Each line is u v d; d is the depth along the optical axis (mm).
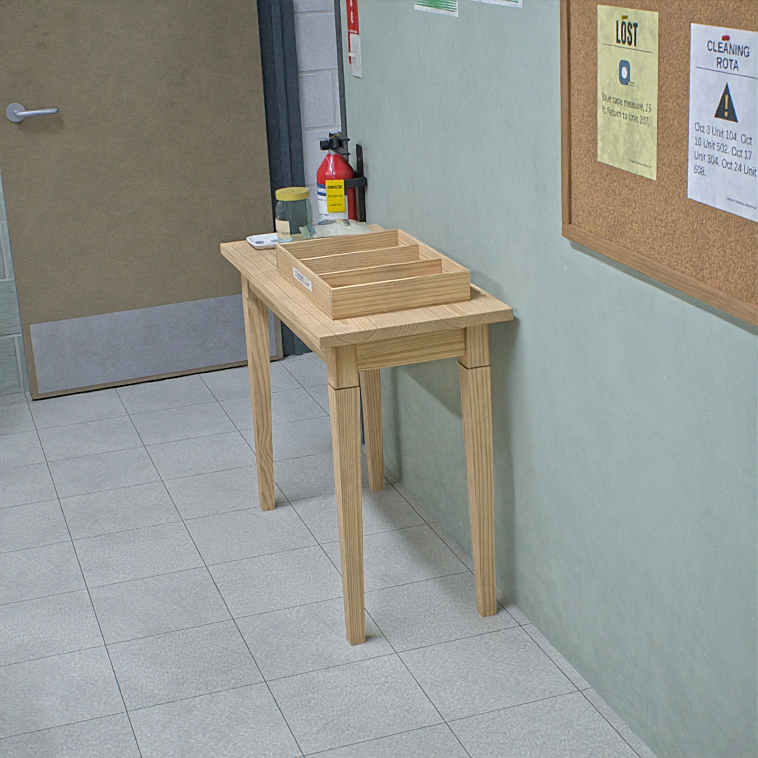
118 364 4998
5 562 3735
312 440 4457
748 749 2426
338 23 4005
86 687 3120
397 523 3847
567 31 2633
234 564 3659
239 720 2966
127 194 4838
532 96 2864
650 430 2595
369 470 4056
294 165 5074
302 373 5080
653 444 2592
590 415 2828
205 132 4874
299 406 4756
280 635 3298
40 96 4641
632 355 2618
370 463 4032
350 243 3491
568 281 2833
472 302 3127
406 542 3733
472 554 3617
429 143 3469
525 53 2865
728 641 2437
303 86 5042
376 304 3068
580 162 2676
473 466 3202
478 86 3122
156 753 2866
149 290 4963
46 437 4596
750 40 2084
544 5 2749
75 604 3492
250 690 3076
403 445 4035
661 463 2573
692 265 2341
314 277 3136
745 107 2123
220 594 3506
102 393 4980
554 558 3111
